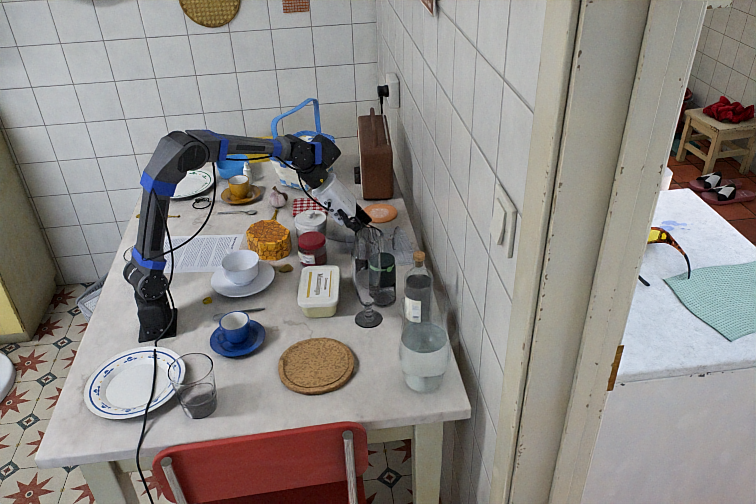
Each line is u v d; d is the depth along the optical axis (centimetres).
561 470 99.0
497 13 86.9
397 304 139.7
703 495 132.1
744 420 119.2
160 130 244.9
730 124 325.3
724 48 356.8
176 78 234.4
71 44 223.4
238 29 227.3
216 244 162.8
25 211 249.8
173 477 103.5
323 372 121.6
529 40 75.6
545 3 69.5
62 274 276.0
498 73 89.1
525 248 80.8
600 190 71.6
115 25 221.6
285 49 233.3
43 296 258.4
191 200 183.1
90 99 235.0
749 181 335.3
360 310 138.4
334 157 148.4
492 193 98.0
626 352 111.9
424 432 122.6
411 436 125.6
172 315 131.1
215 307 141.1
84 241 268.2
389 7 192.3
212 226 170.4
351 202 152.9
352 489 114.3
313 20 228.7
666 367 108.6
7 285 230.2
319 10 227.0
